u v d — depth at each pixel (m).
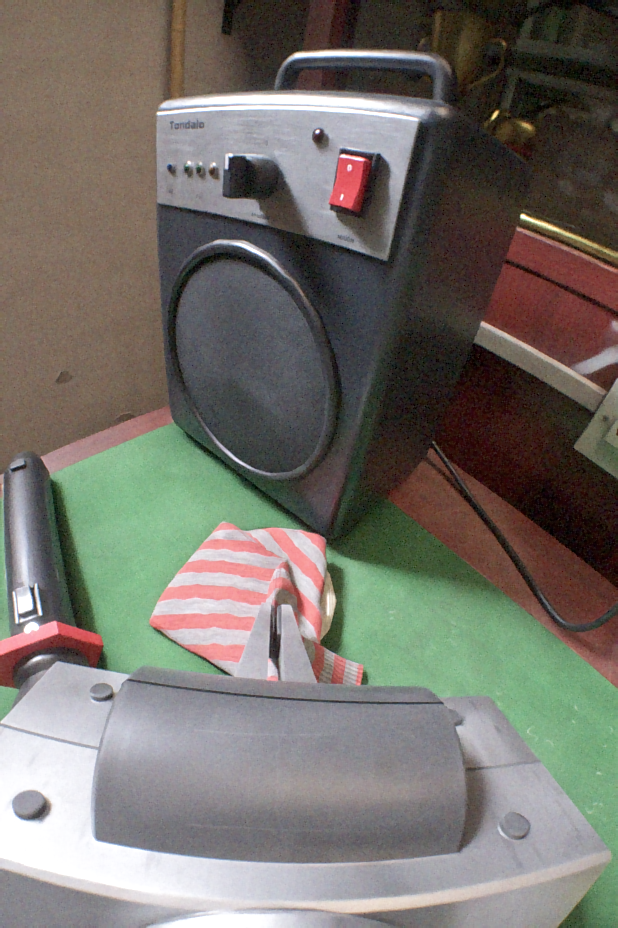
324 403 0.211
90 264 0.675
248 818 0.052
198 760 0.056
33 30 0.312
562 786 0.188
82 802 0.054
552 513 0.368
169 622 0.223
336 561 0.284
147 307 0.835
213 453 0.343
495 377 0.352
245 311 0.207
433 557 0.300
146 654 0.215
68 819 0.050
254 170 0.142
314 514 0.271
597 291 0.247
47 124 0.442
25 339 0.672
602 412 0.264
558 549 0.327
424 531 0.317
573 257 0.248
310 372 0.204
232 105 0.143
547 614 0.276
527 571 0.296
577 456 0.324
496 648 0.252
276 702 0.068
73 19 0.335
